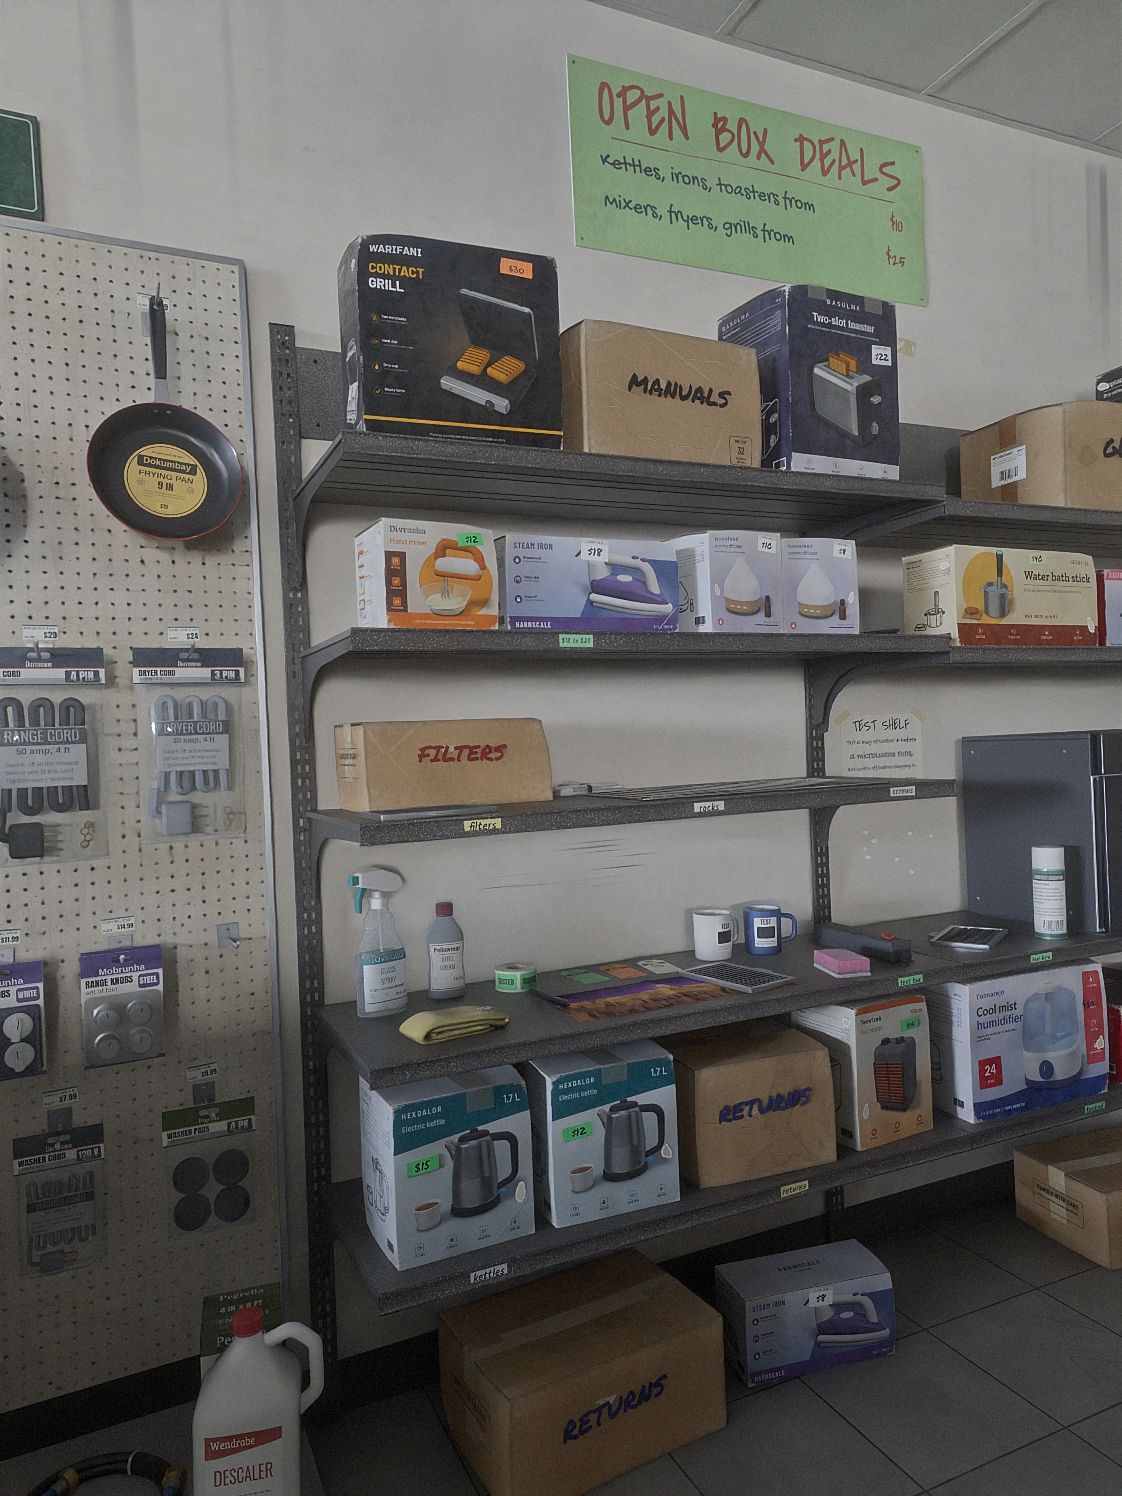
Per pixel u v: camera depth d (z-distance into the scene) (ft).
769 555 6.144
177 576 5.928
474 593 5.301
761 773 7.790
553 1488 5.524
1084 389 9.351
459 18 6.800
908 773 8.416
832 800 6.252
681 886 7.473
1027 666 9.019
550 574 5.583
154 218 5.981
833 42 7.770
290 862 6.269
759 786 6.451
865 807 8.223
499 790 6.058
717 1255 7.557
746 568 6.049
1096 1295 7.349
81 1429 5.685
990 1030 6.920
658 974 6.702
